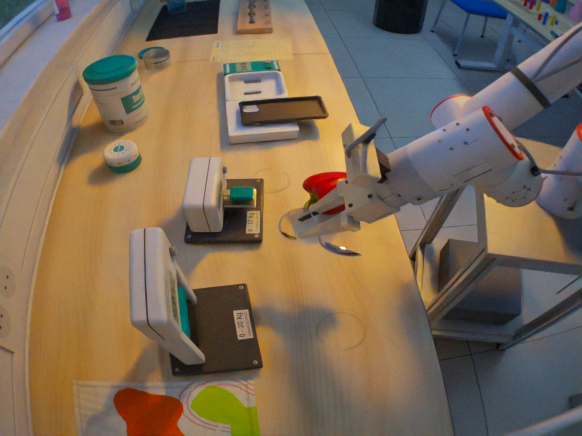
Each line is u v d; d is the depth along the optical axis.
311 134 0.851
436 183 0.446
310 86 0.963
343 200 0.566
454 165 0.425
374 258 0.666
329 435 0.486
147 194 0.745
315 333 0.585
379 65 2.405
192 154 0.811
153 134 0.851
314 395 0.525
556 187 0.765
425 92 2.232
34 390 0.498
